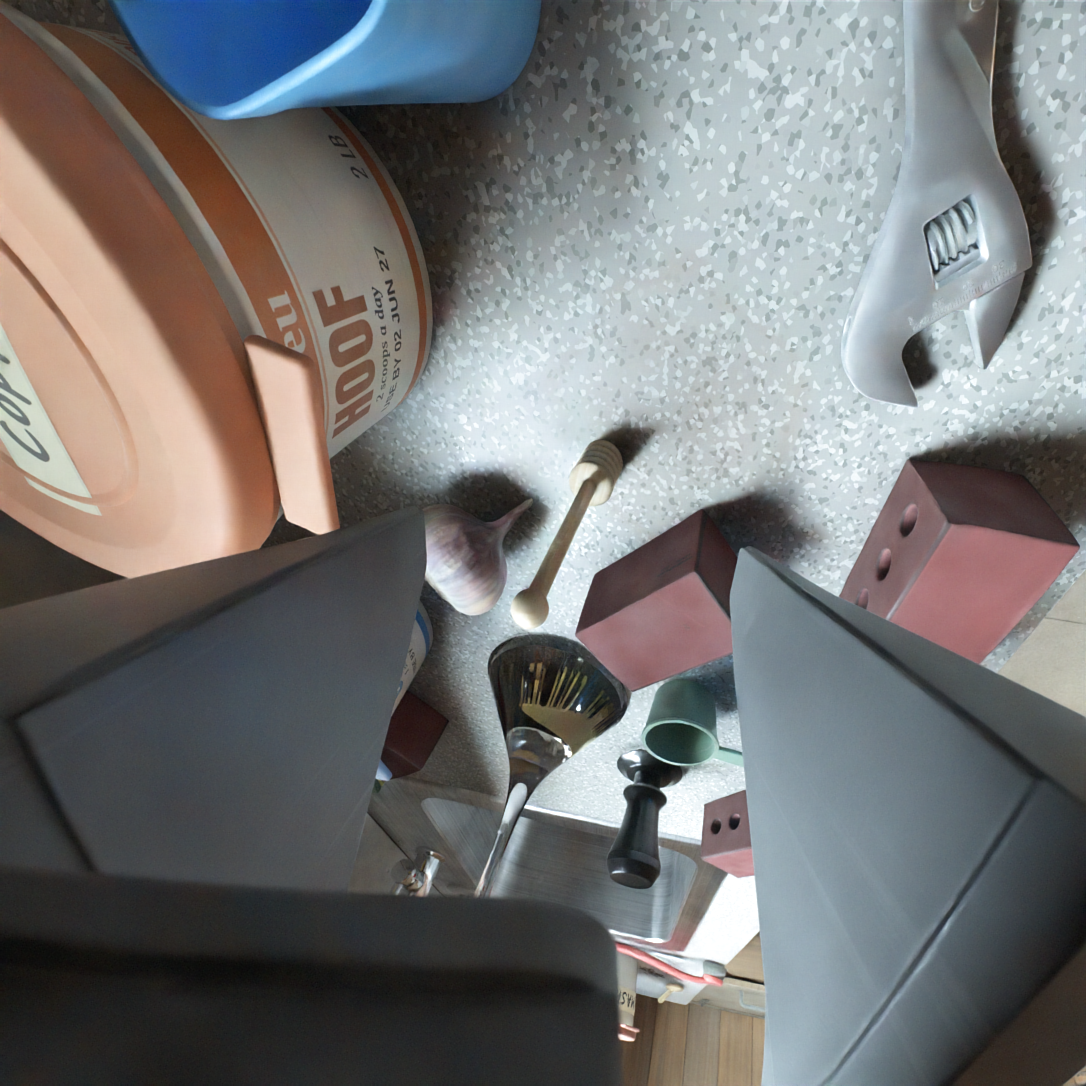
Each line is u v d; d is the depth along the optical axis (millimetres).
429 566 220
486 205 156
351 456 240
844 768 58
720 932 721
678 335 173
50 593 273
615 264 162
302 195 118
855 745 56
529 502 234
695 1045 1811
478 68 106
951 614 175
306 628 54
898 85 118
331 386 137
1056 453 173
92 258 73
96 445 108
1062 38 105
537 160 145
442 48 87
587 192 149
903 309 143
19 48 62
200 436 96
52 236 72
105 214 72
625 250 158
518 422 210
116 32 134
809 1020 61
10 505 128
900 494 188
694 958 886
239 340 97
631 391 191
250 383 101
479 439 219
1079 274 136
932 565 163
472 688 370
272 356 94
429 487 244
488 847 831
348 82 81
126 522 125
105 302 79
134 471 110
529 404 203
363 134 147
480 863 807
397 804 595
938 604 173
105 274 75
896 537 186
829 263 149
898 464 189
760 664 83
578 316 175
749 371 177
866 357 155
